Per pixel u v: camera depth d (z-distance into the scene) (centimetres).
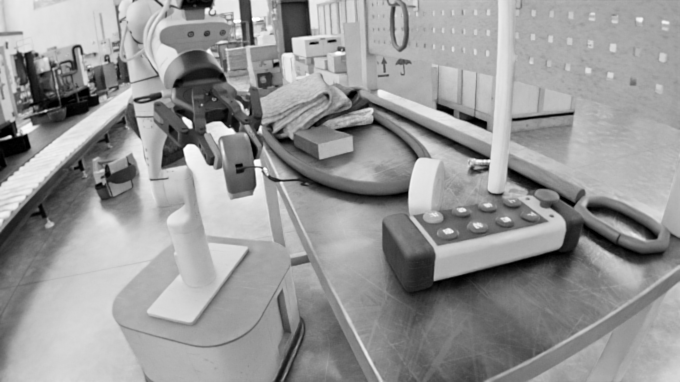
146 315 88.9
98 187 228.5
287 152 61.5
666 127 336.3
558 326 26.1
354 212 45.3
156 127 79.8
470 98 332.2
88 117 401.9
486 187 49.6
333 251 38.1
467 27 66.9
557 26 46.9
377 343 26.7
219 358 82.8
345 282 33.5
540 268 32.9
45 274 154.2
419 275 30.4
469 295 30.6
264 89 532.1
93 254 170.8
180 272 99.1
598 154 261.1
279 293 104.9
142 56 74.8
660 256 31.9
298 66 340.2
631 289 28.4
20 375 97.0
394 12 83.9
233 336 82.8
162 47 43.3
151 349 86.8
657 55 33.2
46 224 200.2
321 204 47.7
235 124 43.3
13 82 893.4
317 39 301.1
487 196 47.1
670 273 29.3
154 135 80.4
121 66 737.3
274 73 538.5
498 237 31.6
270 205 125.3
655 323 105.9
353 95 79.7
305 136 66.1
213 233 186.0
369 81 119.0
